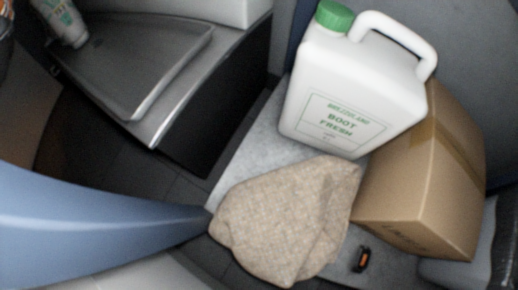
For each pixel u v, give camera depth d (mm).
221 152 546
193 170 410
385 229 231
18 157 388
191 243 499
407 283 269
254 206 290
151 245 119
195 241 502
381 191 259
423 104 154
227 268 478
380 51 176
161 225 125
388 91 163
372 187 297
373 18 137
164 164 580
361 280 284
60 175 528
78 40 291
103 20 360
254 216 284
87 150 580
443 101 205
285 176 321
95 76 269
